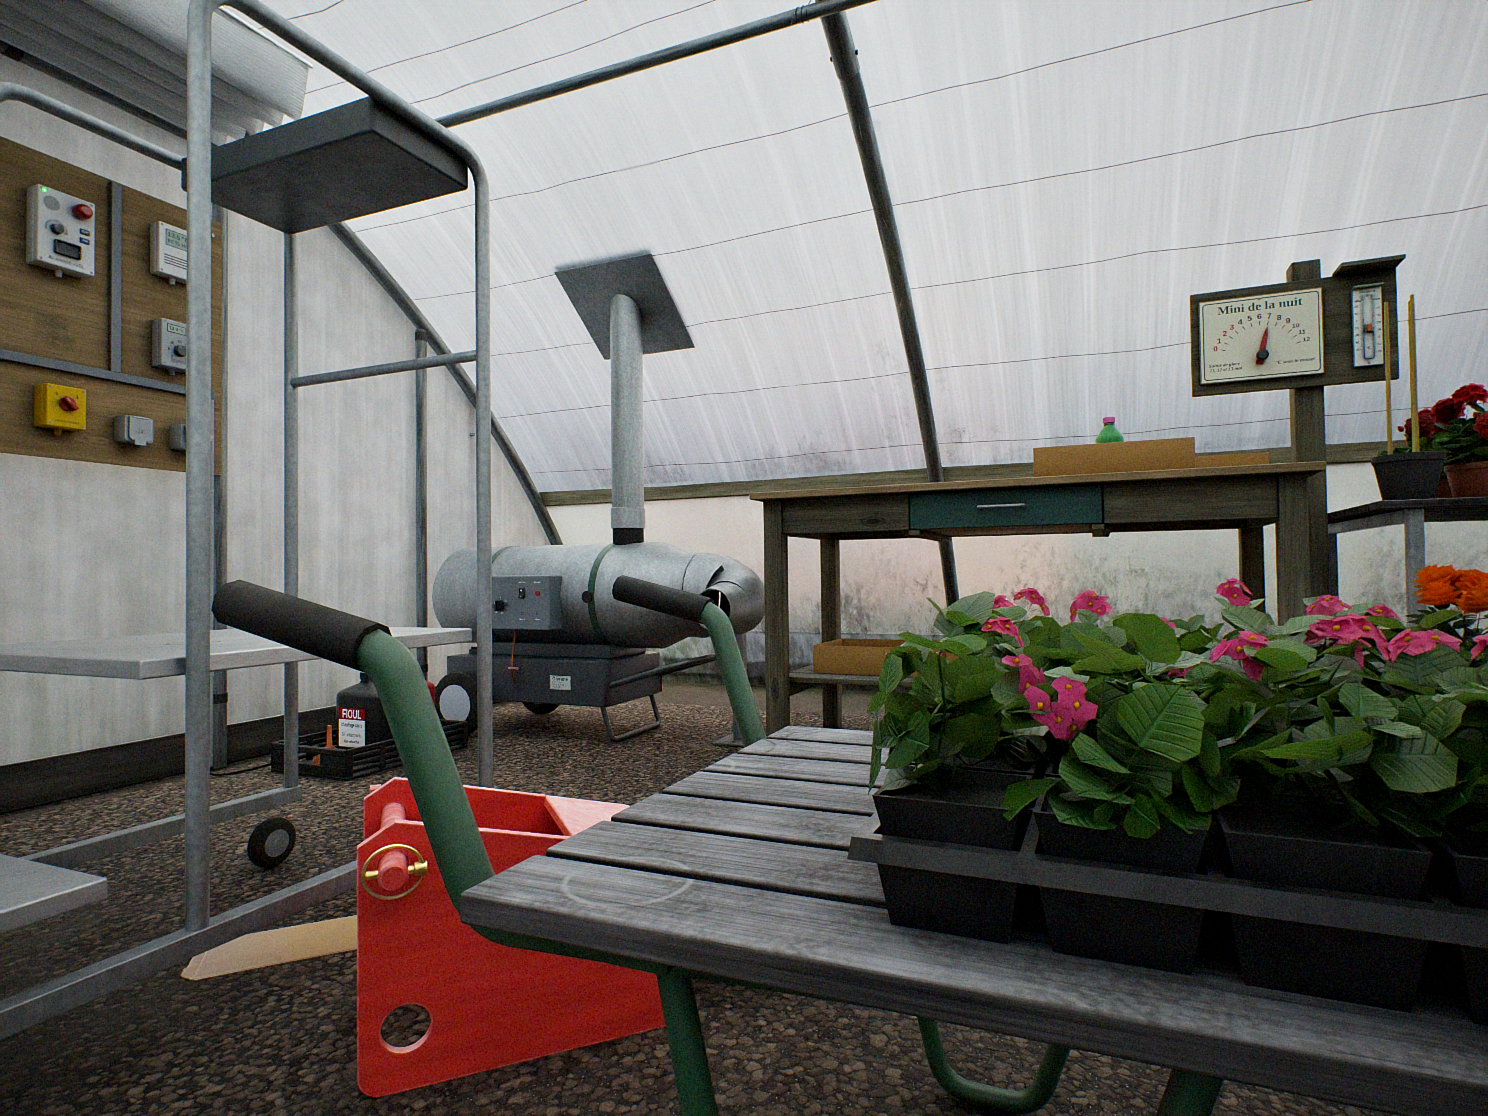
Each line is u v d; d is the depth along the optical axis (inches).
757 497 98.63
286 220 65.66
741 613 106.57
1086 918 16.02
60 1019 43.46
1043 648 24.21
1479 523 109.46
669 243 111.28
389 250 123.46
